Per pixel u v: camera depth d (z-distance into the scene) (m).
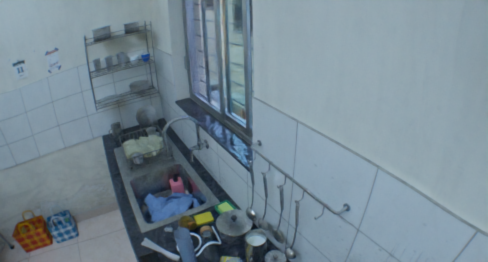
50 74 1.710
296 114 0.830
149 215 1.564
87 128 2.072
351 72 0.604
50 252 1.860
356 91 0.607
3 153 1.621
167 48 1.829
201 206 1.428
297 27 0.714
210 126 1.542
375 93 0.560
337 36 0.606
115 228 2.288
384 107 0.548
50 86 1.738
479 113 0.338
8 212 1.794
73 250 1.949
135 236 1.222
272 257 1.008
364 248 0.683
